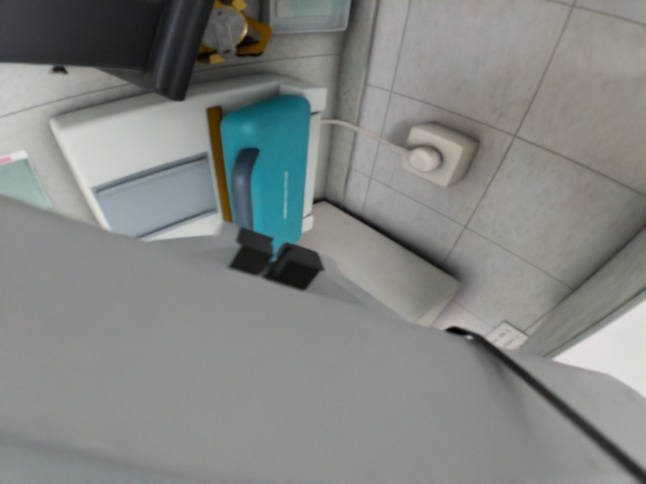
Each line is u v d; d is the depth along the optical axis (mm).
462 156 452
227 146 359
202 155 431
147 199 427
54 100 325
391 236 715
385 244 662
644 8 223
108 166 362
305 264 91
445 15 374
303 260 93
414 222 646
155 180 414
